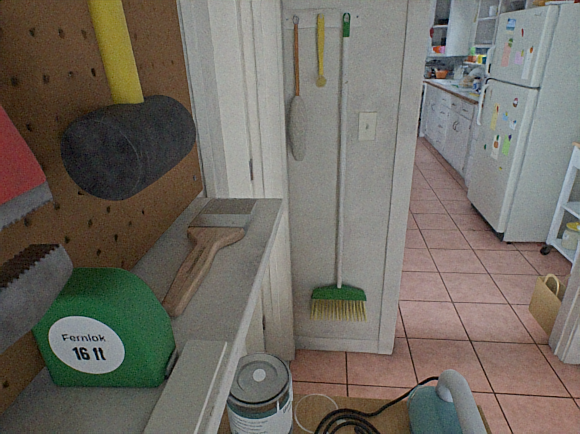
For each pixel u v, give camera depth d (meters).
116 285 0.219
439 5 6.128
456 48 5.882
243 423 0.580
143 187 0.241
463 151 4.247
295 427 0.656
